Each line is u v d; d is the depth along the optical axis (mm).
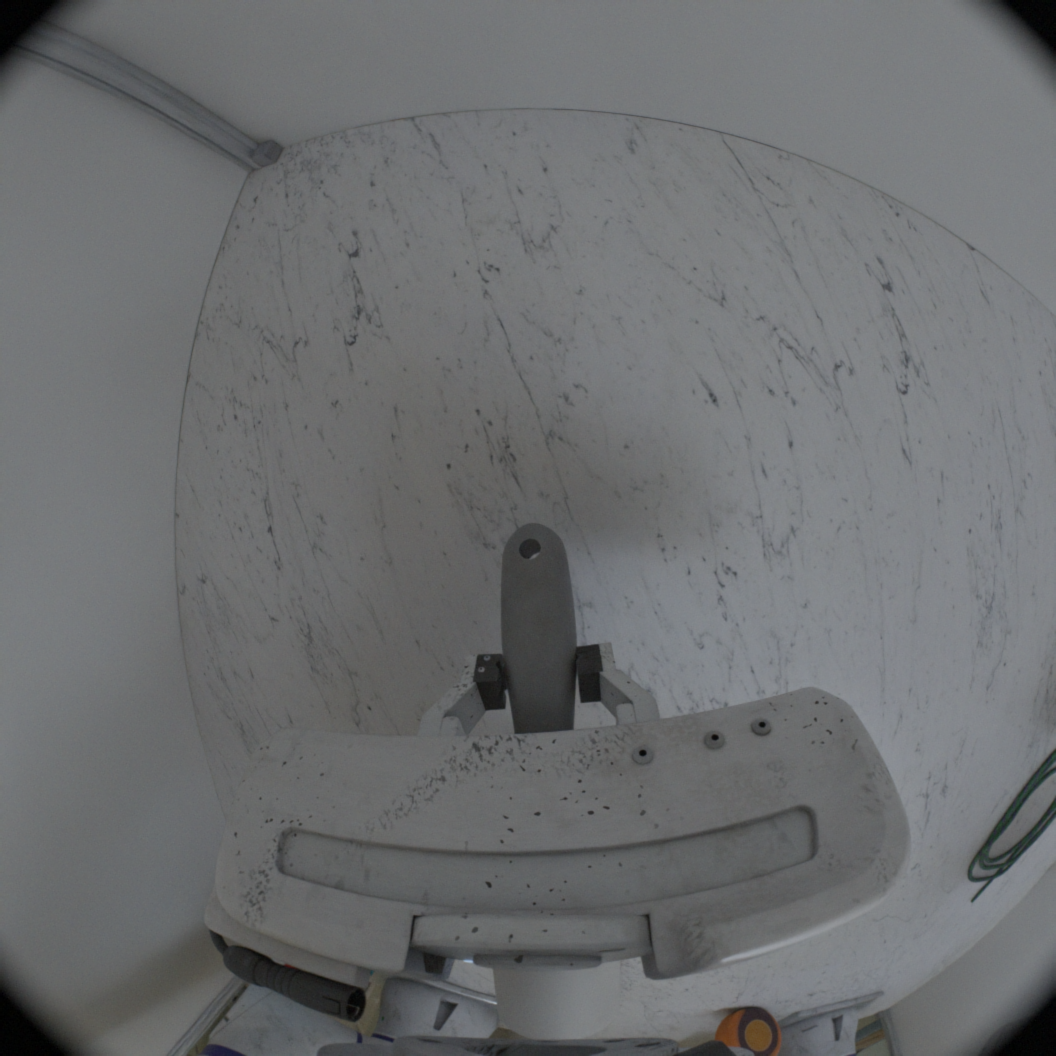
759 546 202
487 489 227
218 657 304
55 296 122
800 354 181
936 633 181
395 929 61
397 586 248
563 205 194
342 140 210
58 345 139
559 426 214
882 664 192
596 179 187
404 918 63
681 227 183
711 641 214
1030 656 157
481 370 218
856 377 175
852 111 98
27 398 127
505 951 53
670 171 177
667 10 83
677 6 78
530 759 104
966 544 169
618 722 119
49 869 99
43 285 108
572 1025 74
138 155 125
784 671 207
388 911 65
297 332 239
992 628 168
